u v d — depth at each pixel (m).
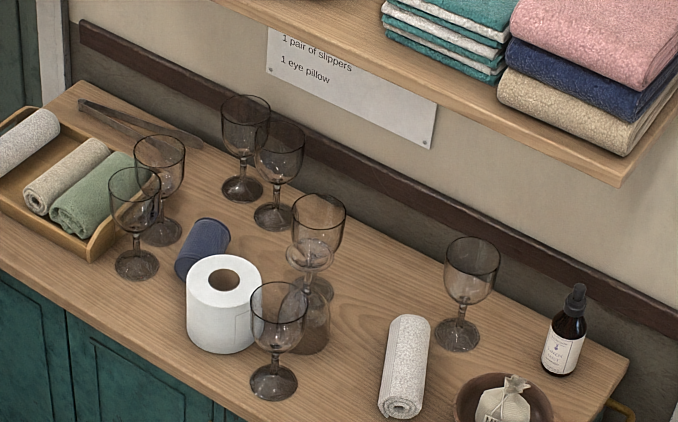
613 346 1.989
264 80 2.117
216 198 2.151
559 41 1.457
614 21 1.458
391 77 1.610
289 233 2.104
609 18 1.462
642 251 1.859
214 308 1.841
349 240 2.103
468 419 1.827
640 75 1.420
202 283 1.869
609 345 1.993
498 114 1.552
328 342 1.939
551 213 1.920
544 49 1.482
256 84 2.133
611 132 1.484
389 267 2.065
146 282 1.999
